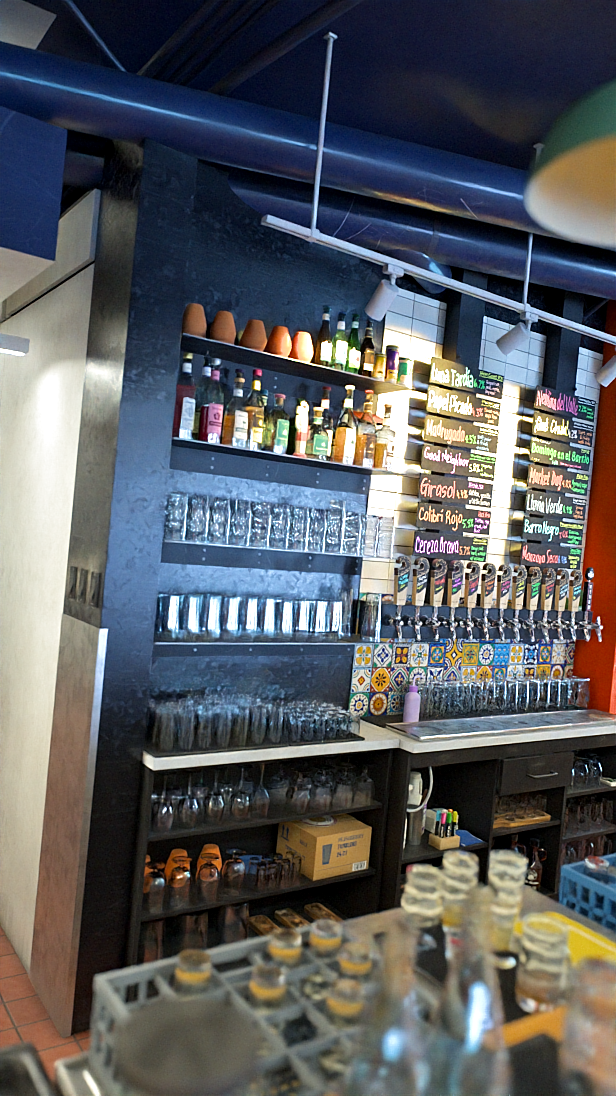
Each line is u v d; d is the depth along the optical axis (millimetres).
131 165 2688
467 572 3904
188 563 3075
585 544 4394
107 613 2632
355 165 2759
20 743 3257
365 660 3584
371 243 3339
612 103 886
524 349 4036
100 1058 1357
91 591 2686
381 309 2842
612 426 4307
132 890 2730
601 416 4368
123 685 2678
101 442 2734
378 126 3161
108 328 2758
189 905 2835
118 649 2660
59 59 2484
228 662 3204
